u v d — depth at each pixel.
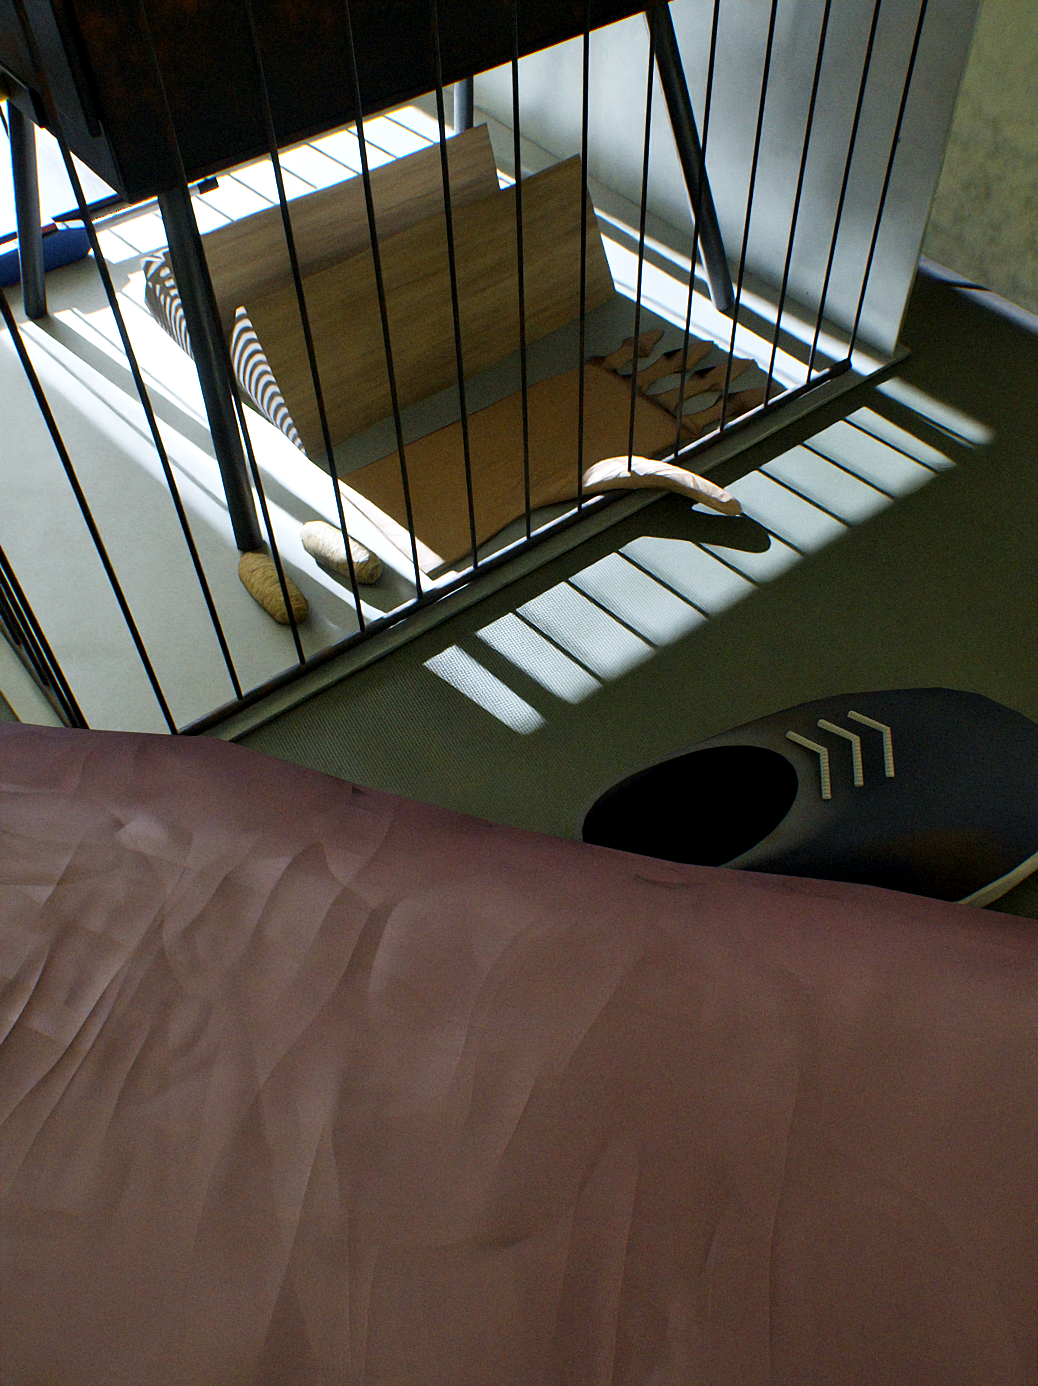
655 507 0.738
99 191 0.998
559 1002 0.141
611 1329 0.117
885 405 0.792
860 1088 0.134
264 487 0.755
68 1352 0.117
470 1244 0.123
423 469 0.754
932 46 0.679
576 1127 0.131
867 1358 0.120
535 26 0.671
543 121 0.991
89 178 1.012
